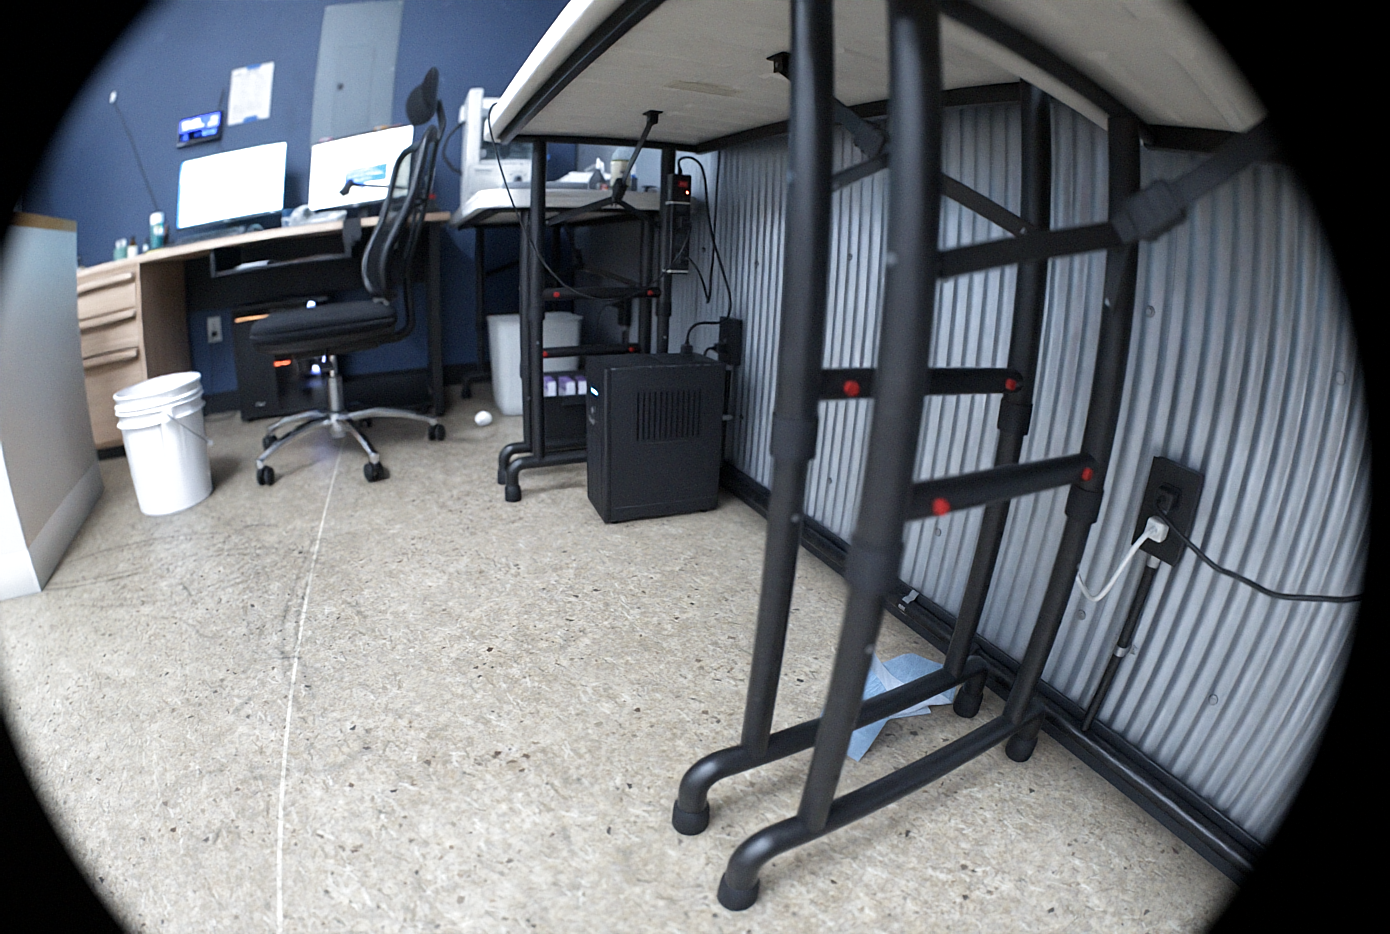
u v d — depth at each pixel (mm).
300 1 1866
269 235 1795
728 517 1539
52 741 549
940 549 1012
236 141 2020
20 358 873
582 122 1205
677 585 1225
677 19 591
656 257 1982
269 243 2147
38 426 989
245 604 1032
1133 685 644
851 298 1151
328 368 1528
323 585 1135
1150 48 286
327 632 988
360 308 1616
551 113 1097
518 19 2336
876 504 425
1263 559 465
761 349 1479
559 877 590
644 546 1379
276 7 1824
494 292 2800
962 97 703
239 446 1954
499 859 604
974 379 596
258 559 1204
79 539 1166
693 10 557
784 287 493
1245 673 476
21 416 885
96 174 1706
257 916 446
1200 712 537
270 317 1578
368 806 647
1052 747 751
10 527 820
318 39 1995
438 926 502
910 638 1052
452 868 582
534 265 1403
